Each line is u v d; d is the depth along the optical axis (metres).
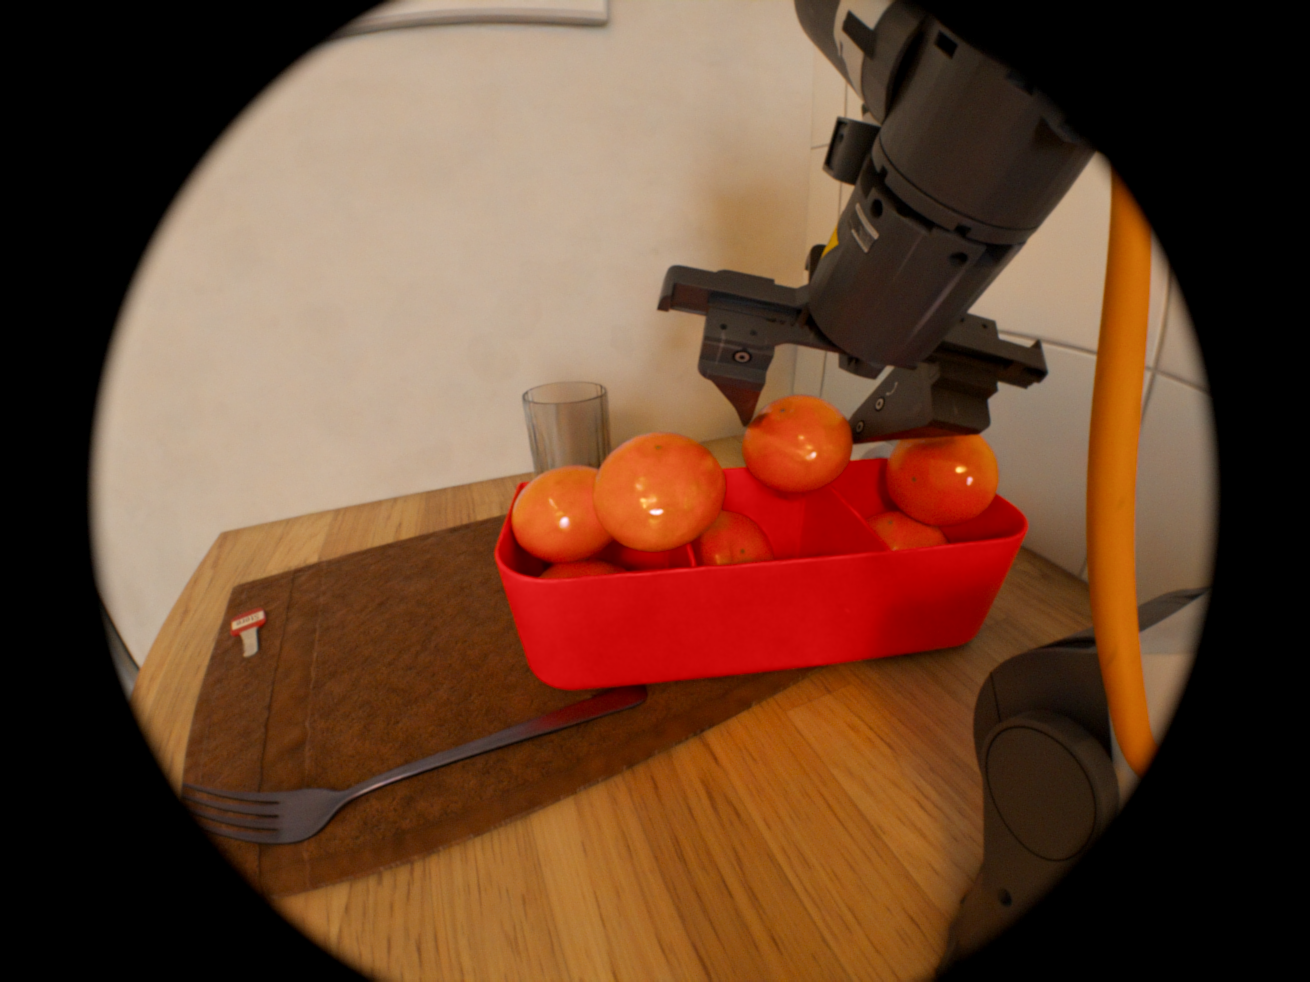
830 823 0.184
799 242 0.501
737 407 0.240
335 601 0.312
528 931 0.152
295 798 0.186
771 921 0.153
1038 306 0.301
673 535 0.201
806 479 0.250
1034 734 0.092
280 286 0.351
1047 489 0.322
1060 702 0.095
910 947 0.139
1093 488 0.061
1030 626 0.274
